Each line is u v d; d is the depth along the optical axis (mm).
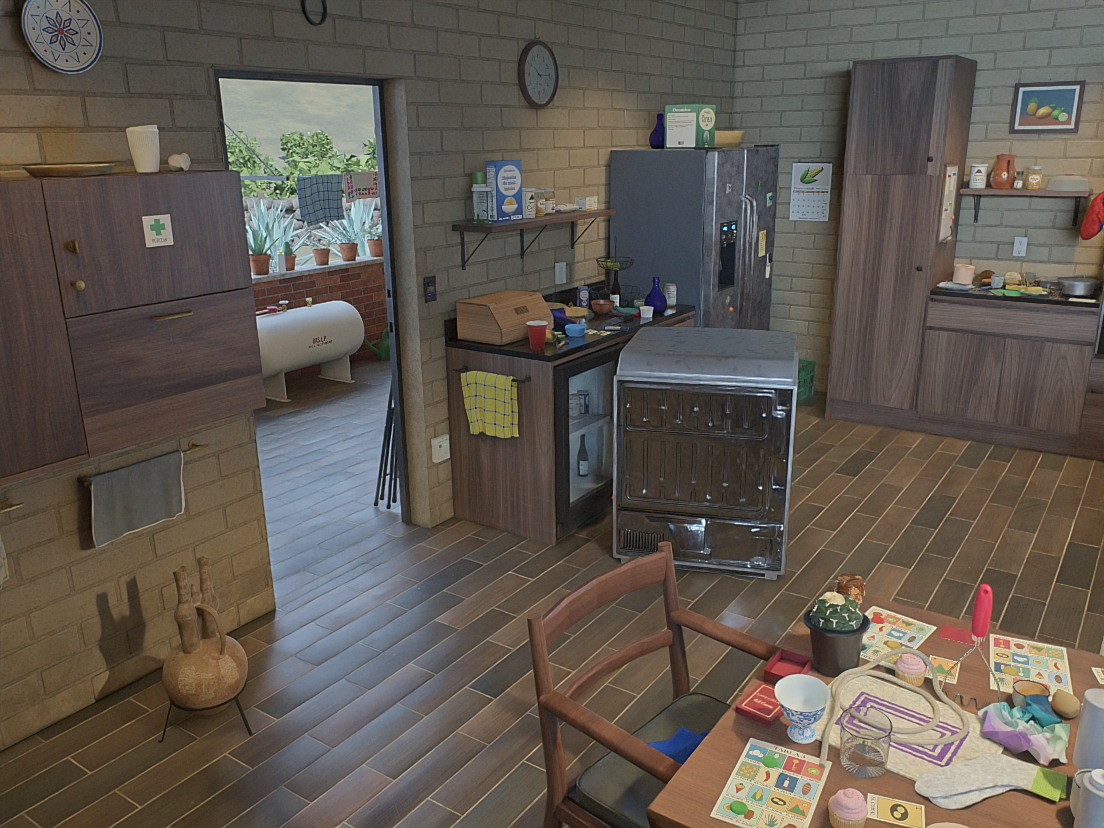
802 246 6526
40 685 2957
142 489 3058
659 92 5670
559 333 4396
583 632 3520
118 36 2836
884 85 5368
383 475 4692
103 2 2782
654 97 5623
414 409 4331
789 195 6489
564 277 5063
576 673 3252
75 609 3013
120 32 2839
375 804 2627
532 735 2919
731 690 3140
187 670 2827
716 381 3707
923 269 5500
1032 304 5209
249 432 3488
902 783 1578
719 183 4940
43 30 2646
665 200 5099
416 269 4108
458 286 4368
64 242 2503
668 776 1766
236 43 3180
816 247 6472
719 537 3911
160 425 2833
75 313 2558
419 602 3767
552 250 4971
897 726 1723
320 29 3466
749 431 3735
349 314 7072
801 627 2081
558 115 4822
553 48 4694
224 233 2915
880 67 5356
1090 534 4303
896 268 5588
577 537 4354
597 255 5360
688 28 5842
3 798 2674
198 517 3355
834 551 4170
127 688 3204
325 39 3493
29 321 2458
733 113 6576
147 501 3082
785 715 1666
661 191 5100
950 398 5597
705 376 3710
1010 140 5620
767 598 3757
